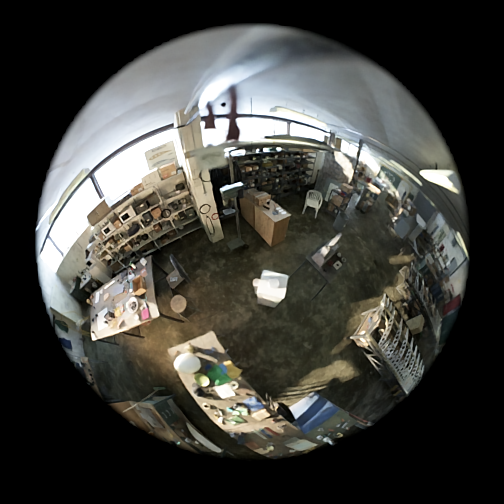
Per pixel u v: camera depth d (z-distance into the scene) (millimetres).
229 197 2189
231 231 3663
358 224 3944
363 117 601
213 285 2601
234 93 278
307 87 465
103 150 588
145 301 1400
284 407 816
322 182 4770
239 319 2140
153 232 3029
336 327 1857
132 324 1086
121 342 1219
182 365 786
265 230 3125
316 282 2589
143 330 1676
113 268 2328
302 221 3944
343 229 3728
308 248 3228
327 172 4264
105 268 2067
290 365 1488
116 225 1865
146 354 1302
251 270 2849
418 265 2121
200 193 2246
